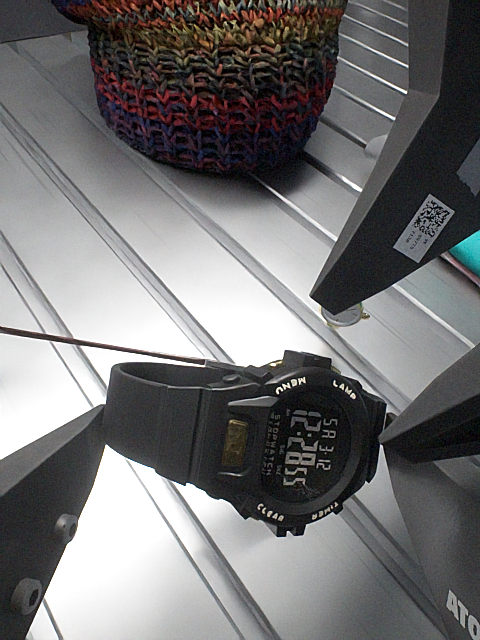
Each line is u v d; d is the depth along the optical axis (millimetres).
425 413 72
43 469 91
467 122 106
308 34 260
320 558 166
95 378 214
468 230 119
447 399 69
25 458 92
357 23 566
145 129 303
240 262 281
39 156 335
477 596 81
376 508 180
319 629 152
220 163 307
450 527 89
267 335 231
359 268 117
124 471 180
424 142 106
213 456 94
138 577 157
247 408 93
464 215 117
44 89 377
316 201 310
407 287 263
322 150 354
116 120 325
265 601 156
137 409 99
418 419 73
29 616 90
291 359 103
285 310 243
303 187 319
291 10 247
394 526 176
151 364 135
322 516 101
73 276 245
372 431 112
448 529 90
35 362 208
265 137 292
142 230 274
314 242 282
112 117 333
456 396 68
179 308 242
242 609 164
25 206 279
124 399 102
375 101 420
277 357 223
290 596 158
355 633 152
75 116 353
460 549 86
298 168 334
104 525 167
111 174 308
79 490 107
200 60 253
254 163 310
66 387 202
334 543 170
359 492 183
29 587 85
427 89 106
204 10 238
